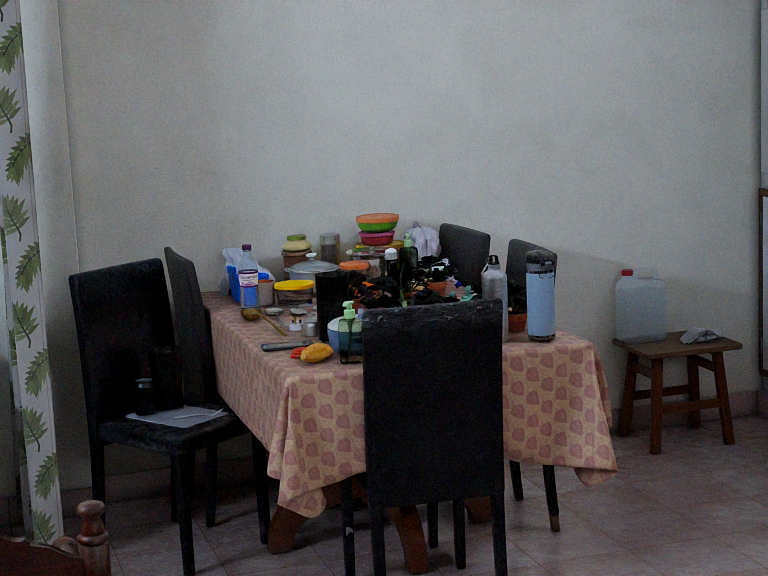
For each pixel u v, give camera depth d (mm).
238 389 4686
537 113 5751
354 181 5571
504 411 4230
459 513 4601
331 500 4877
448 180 5683
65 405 5260
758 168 6081
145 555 4893
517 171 5763
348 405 4086
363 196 5590
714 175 6025
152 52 5274
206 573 4706
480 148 5702
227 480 5588
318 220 5552
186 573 4673
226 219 5446
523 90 5719
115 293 4904
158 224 5373
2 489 5238
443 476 4145
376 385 4039
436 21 5572
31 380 4707
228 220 5448
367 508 5264
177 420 4790
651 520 5008
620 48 5815
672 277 6038
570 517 5074
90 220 5298
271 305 5076
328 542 4937
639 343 5840
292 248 5361
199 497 5473
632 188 5923
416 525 4635
